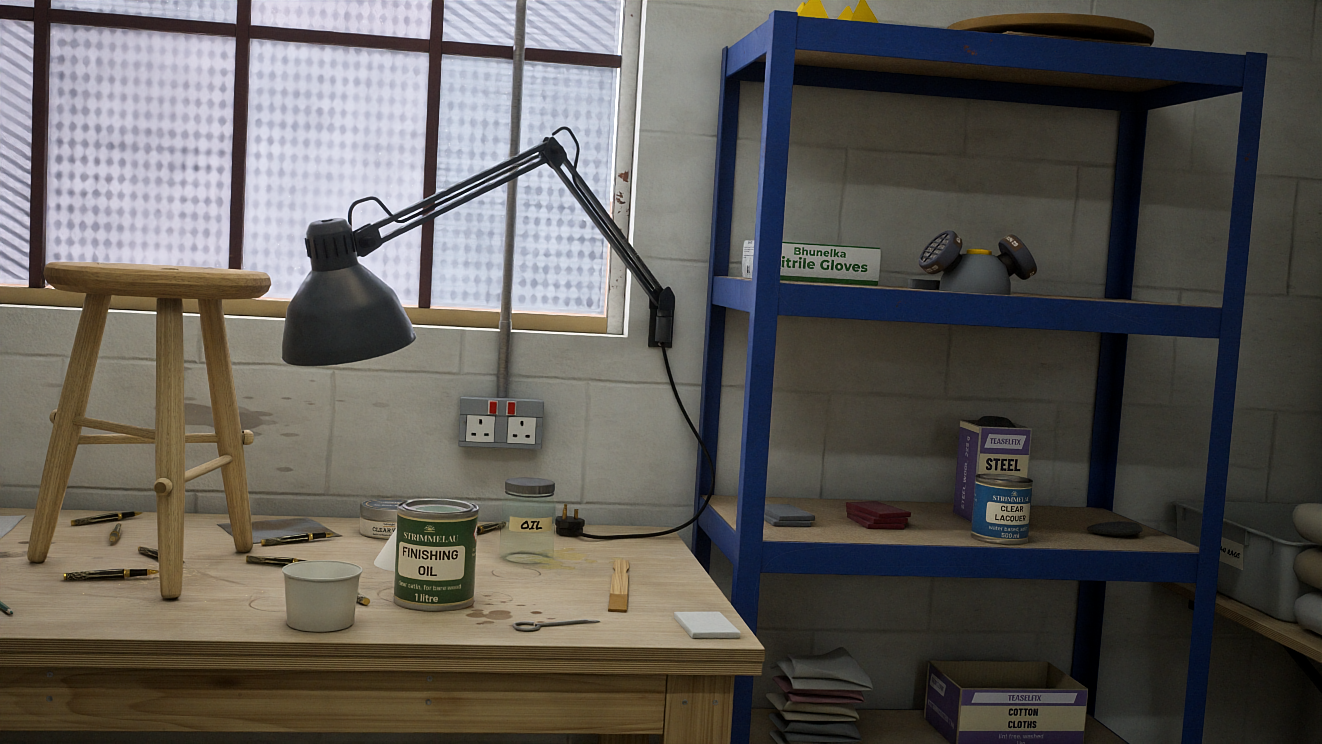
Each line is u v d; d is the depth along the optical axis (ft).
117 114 7.724
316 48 7.850
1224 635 8.691
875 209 8.095
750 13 7.878
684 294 7.973
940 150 8.120
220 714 5.399
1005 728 7.750
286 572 5.564
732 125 7.896
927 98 8.079
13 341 7.450
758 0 7.878
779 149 6.630
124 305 7.737
